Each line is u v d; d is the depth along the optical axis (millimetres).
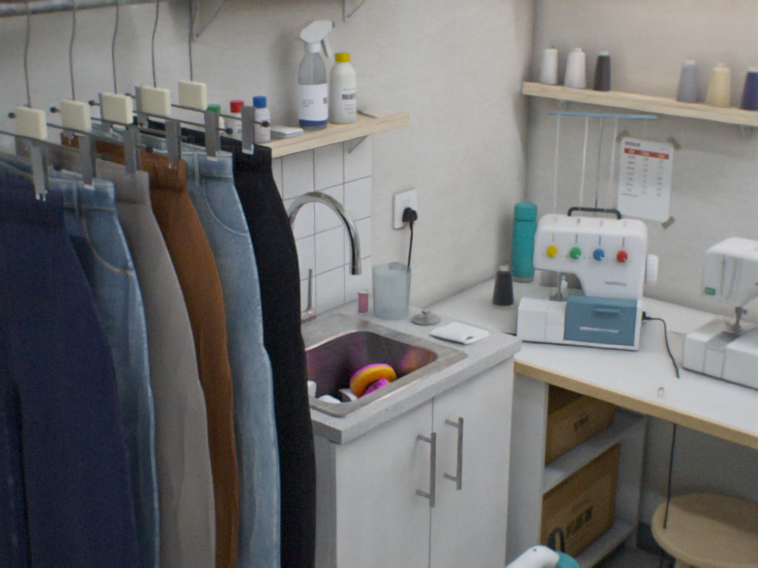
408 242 2938
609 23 3004
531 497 2843
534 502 2841
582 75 3031
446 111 2940
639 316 2737
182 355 1698
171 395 1728
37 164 1538
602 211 2832
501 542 2752
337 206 2342
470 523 2622
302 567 1999
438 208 3005
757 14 2748
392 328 2640
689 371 2663
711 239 2969
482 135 3085
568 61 3033
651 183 3039
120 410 1692
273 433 1855
